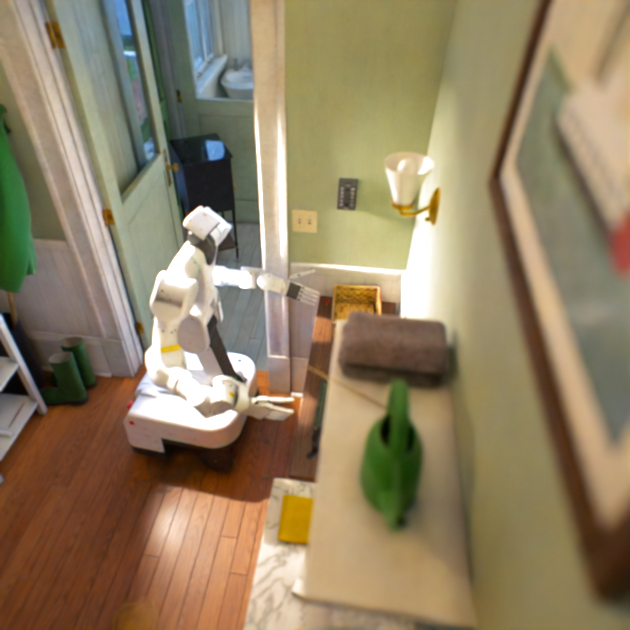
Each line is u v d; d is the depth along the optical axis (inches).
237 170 169.48
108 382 129.14
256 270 97.15
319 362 90.84
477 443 35.17
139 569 96.92
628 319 16.60
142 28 114.28
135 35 112.83
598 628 18.28
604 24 21.22
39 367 126.19
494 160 34.09
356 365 45.39
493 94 41.15
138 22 112.27
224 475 110.40
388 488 34.80
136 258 121.06
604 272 18.46
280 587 62.31
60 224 103.71
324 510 37.19
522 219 28.40
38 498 107.17
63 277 112.81
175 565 97.47
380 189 88.98
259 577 63.11
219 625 90.28
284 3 73.21
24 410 117.18
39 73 84.95
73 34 89.58
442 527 36.38
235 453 114.21
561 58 25.37
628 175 17.62
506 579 27.40
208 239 85.62
